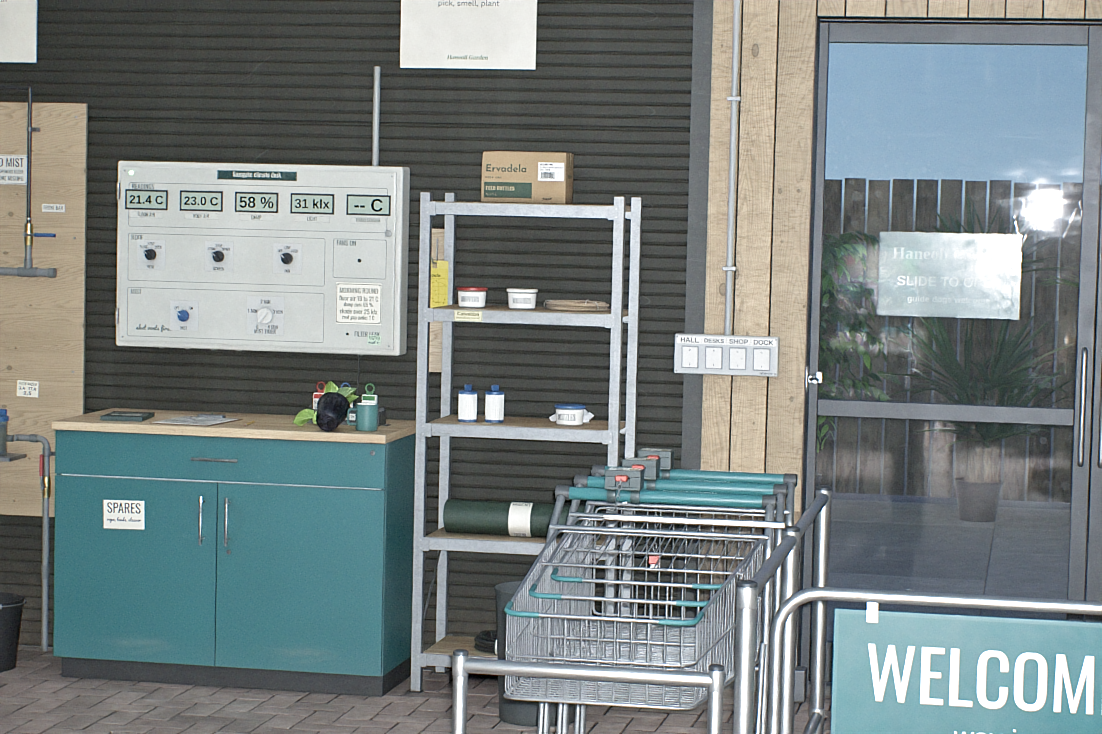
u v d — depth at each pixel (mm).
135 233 9214
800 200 8870
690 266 8955
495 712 8514
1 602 9205
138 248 9215
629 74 8958
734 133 8875
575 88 8999
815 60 8830
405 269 9111
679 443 9004
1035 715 5244
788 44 8845
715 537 6155
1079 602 5208
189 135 9288
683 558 9023
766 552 6147
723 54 8891
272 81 9214
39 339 9426
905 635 5286
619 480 6255
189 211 9169
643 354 9010
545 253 9056
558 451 9091
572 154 8868
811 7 8822
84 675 8935
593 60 8980
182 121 9290
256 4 9208
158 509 8781
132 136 9331
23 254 9418
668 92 8935
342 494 8648
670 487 6539
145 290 9220
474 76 9067
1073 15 8650
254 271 9136
